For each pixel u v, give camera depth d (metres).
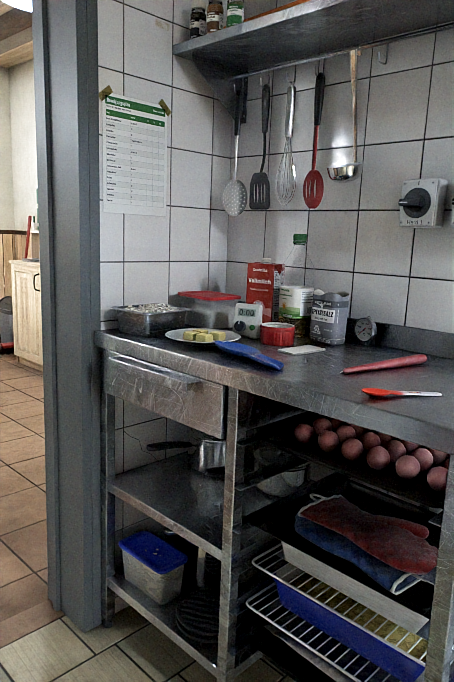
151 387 1.341
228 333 1.437
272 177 1.639
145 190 1.542
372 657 1.098
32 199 5.196
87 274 1.447
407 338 1.372
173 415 1.292
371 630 1.126
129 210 1.515
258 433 1.221
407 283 1.377
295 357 1.253
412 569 1.034
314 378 1.073
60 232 1.479
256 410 1.250
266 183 1.535
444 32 1.251
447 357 1.307
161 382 1.255
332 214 1.507
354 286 1.484
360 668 1.092
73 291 1.466
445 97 1.264
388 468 1.105
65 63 1.369
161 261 1.626
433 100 1.284
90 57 1.357
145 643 1.605
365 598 1.108
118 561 1.696
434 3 1.146
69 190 1.423
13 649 1.566
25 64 4.998
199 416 1.227
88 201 1.415
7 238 5.486
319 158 1.517
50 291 1.531
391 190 1.380
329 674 1.188
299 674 1.207
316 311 1.429
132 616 1.714
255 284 1.547
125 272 1.541
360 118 1.418
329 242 1.524
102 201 1.454
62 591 1.707
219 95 1.610
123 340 1.389
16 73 5.134
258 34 1.354
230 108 1.648
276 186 1.632
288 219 1.614
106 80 1.407
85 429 1.521
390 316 1.419
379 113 1.380
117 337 1.408
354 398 0.949
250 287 1.559
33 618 1.691
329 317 1.395
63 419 1.584
